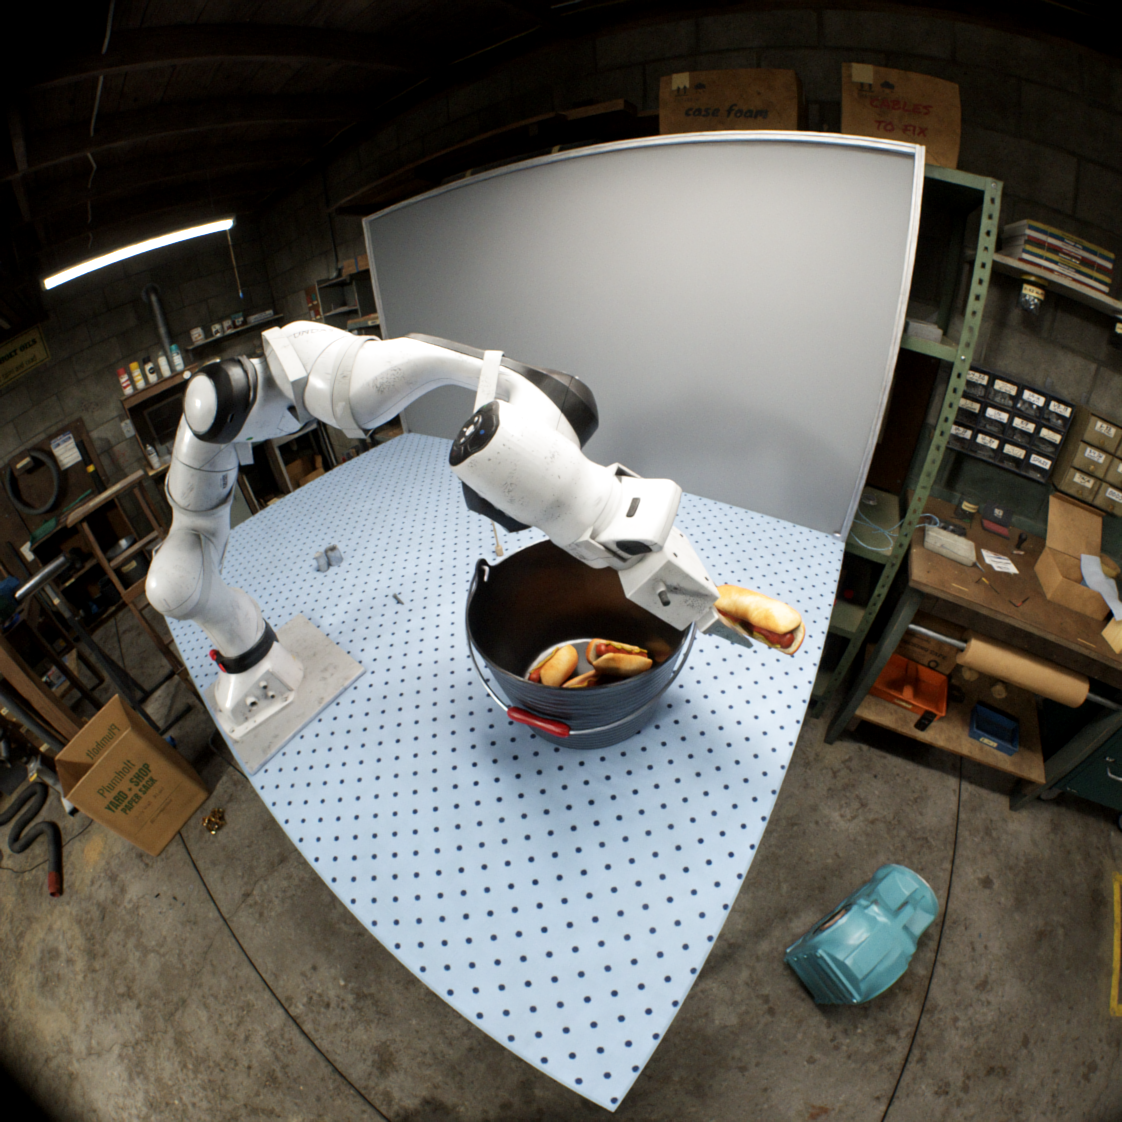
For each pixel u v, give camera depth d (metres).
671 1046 0.783
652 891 0.502
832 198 0.650
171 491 0.457
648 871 0.525
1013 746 1.119
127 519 2.131
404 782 0.630
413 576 1.046
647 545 0.367
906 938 0.701
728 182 0.736
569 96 1.060
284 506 1.410
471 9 0.720
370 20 0.640
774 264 0.811
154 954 0.738
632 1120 0.614
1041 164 0.503
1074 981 0.561
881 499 1.357
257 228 2.344
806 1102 0.589
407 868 0.520
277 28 0.485
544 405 0.423
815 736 1.551
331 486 1.503
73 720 1.088
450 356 0.427
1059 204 0.542
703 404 1.125
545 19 0.752
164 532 1.409
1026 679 0.888
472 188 1.024
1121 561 0.922
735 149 0.676
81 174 0.584
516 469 0.340
